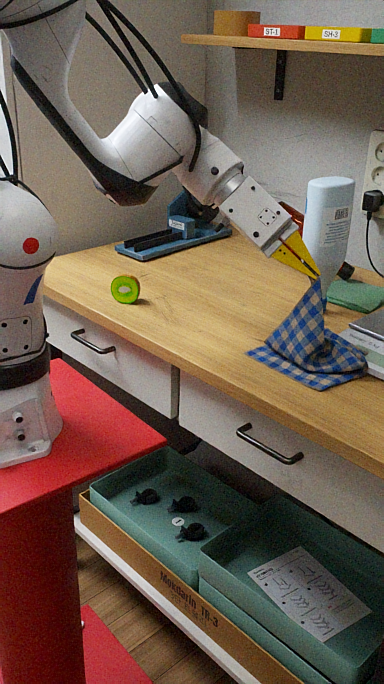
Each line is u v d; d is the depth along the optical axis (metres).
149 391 1.178
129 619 1.614
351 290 1.299
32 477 0.919
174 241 1.515
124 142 0.885
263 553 1.415
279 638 1.220
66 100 0.821
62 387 1.143
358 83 1.336
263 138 1.556
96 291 1.277
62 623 1.147
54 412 1.009
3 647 1.162
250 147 1.594
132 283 1.202
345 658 1.187
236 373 0.995
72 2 0.745
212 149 0.961
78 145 0.858
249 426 0.994
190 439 2.099
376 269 1.386
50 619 1.124
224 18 1.364
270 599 1.303
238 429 0.983
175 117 0.873
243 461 1.038
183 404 1.112
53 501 1.031
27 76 0.789
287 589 1.325
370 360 1.000
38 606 1.100
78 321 1.292
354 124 1.369
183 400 1.109
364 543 1.490
